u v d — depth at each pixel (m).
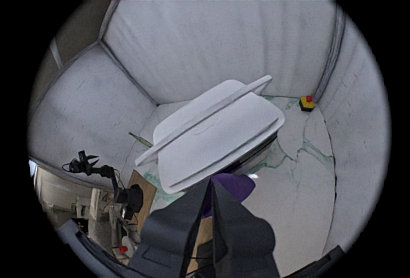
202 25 0.289
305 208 0.198
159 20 0.269
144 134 0.827
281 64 0.339
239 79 0.511
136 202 0.425
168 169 0.191
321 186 0.204
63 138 0.228
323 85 0.272
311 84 0.330
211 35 0.331
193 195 0.058
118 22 0.221
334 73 0.177
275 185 0.301
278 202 0.262
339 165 0.176
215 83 0.602
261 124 0.169
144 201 0.439
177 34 0.346
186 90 0.733
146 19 0.252
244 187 0.164
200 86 0.660
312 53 0.210
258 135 0.173
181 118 0.264
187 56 0.465
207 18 0.257
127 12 0.183
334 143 0.229
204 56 0.447
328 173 0.209
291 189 0.265
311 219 0.161
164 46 0.418
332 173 0.198
